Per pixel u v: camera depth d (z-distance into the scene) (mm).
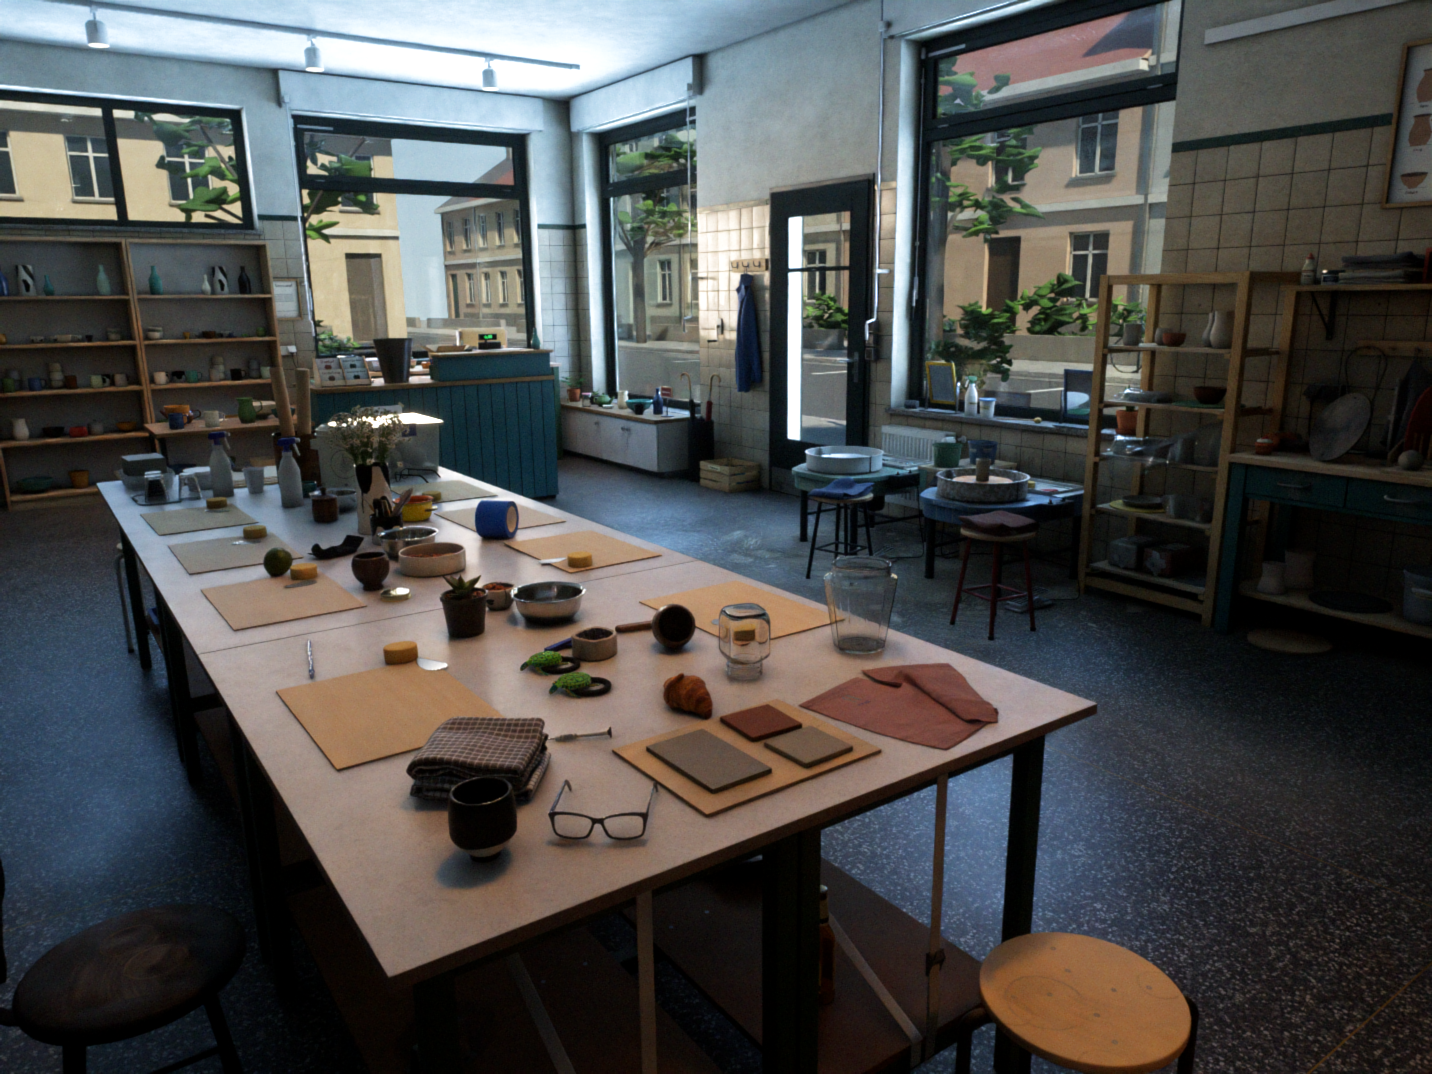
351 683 1893
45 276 7333
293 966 2204
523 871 1272
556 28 6968
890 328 6571
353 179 8749
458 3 6352
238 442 8463
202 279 8081
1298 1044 2034
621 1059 1722
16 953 2367
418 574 2617
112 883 2648
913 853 2745
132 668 4205
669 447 8409
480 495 3690
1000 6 5534
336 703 1799
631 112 8559
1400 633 4356
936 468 5709
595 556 2800
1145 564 4866
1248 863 2679
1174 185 4885
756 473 7912
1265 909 2479
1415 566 4041
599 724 1708
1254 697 3769
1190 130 4780
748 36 7244
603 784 1497
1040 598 4849
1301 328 4504
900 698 1788
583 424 9342
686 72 7837
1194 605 4604
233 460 8316
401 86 8600
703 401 8461
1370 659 4141
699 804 1422
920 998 1863
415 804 1444
